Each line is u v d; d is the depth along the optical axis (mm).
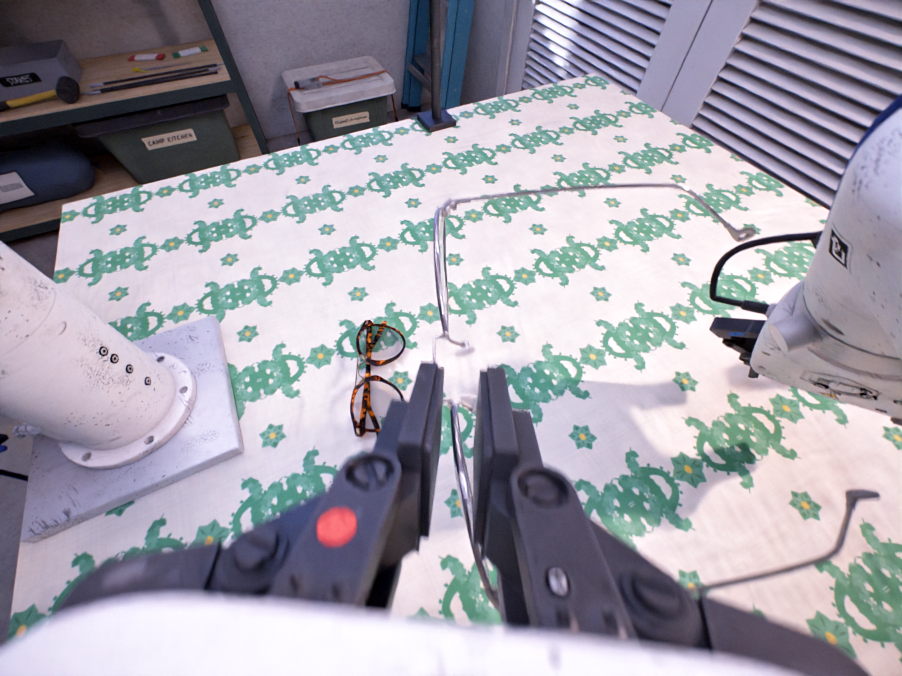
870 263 135
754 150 950
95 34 1515
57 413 288
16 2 1375
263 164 660
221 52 1377
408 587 309
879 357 181
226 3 1605
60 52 1340
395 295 487
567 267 513
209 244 544
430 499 85
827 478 355
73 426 305
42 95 1299
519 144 691
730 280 498
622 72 1209
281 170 649
